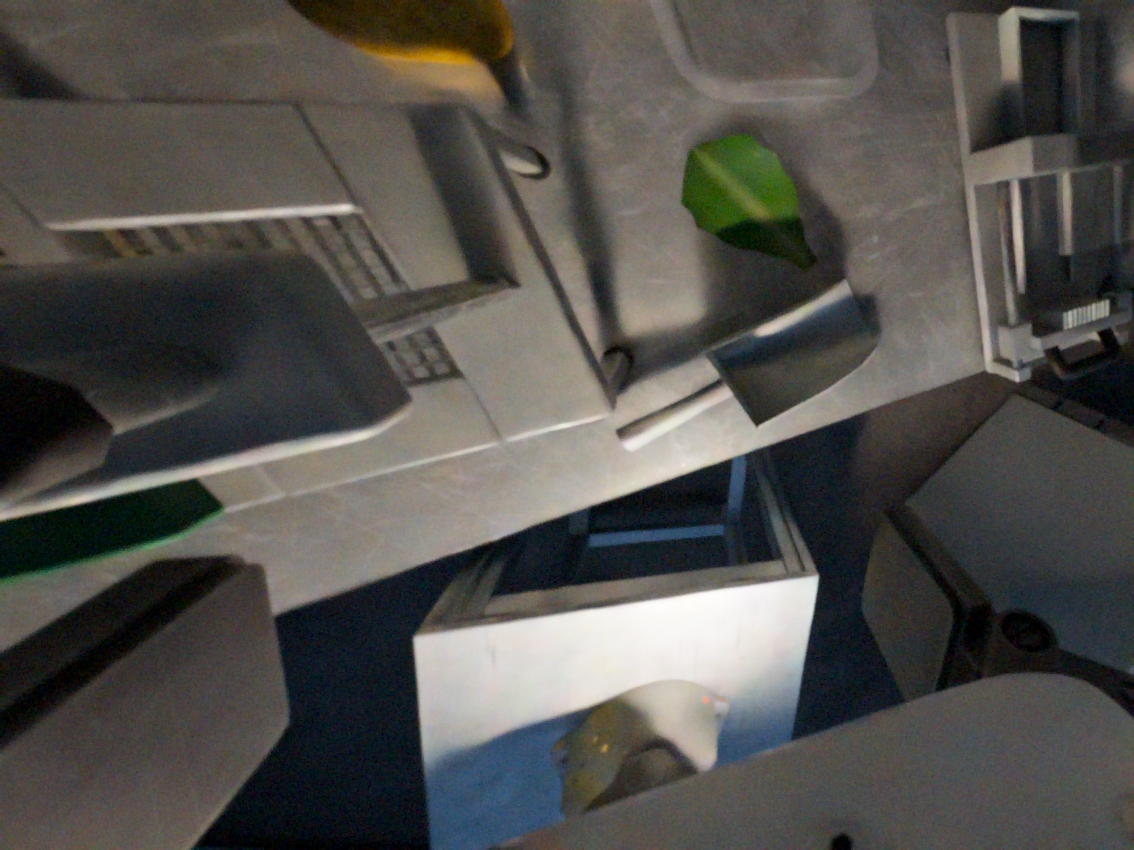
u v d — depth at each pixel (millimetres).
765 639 629
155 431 97
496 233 256
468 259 253
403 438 263
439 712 456
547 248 385
